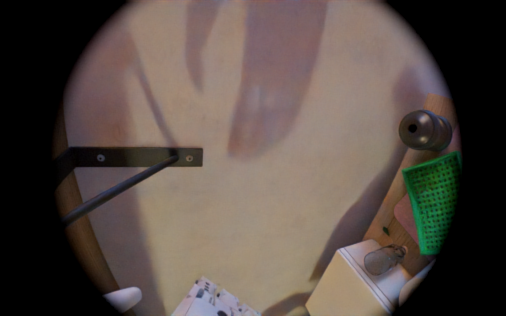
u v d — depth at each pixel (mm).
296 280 431
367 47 223
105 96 157
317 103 235
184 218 246
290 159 261
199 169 222
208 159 220
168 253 264
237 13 164
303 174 281
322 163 284
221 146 219
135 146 187
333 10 189
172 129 192
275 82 206
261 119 220
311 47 201
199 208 247
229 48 176
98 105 158
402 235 310
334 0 184
